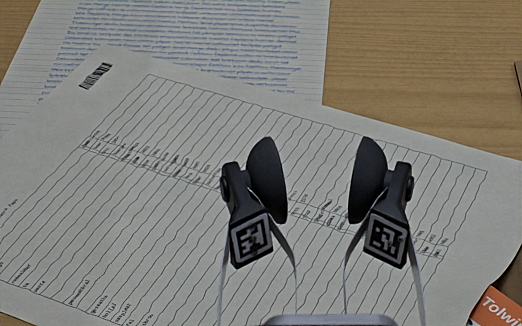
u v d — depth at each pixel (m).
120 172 0.738
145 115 0.789
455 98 0.810
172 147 0.760
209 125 0.780
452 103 0.805
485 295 0.622
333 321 0.325
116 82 0.820
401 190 0.479
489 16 0.900
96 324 0.633
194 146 0.761
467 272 0.654
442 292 0.637
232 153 0.755
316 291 0.654
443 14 0.902
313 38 0.871
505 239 0.686
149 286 0.656
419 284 0.445
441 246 0.682
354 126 0.781
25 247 0.682
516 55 0.855
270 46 0.861
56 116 0.787
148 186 0.727
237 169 0.489
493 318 0.609
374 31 0.881
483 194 0.723
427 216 0.706
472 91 0.817
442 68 0.841
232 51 0.855
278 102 0.802
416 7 0.910
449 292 0.635
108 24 0.885
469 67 0.842
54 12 0.899
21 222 0.699
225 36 0.872
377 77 0.830
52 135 0.770
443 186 0.730
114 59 0.844
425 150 0.760
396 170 0.490
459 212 0.710
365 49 0.860
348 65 0.843
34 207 0.710
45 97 0.805
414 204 0.715
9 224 0.697
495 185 0.730
